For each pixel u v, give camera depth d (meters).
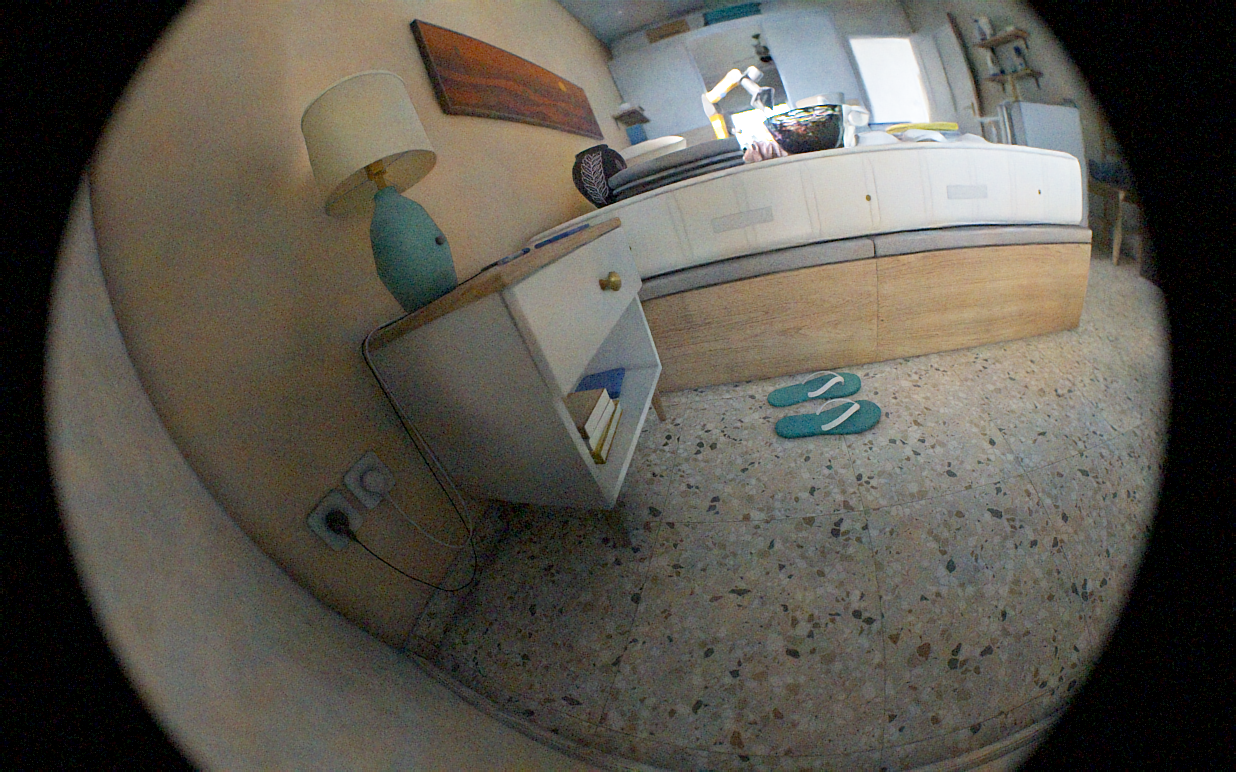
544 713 0.339
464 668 0.431
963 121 1.273
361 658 0.216
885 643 0.250
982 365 0.501
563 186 1.257
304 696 0.072
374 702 0.132
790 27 1.578
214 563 0.103
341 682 0.125
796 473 0.579
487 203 0.834
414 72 0.550
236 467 0.262
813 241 0.645
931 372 0.591
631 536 0.612
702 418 0.844
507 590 0.580
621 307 0.593
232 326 0.273
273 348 0.340
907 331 0.639
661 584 0.498
